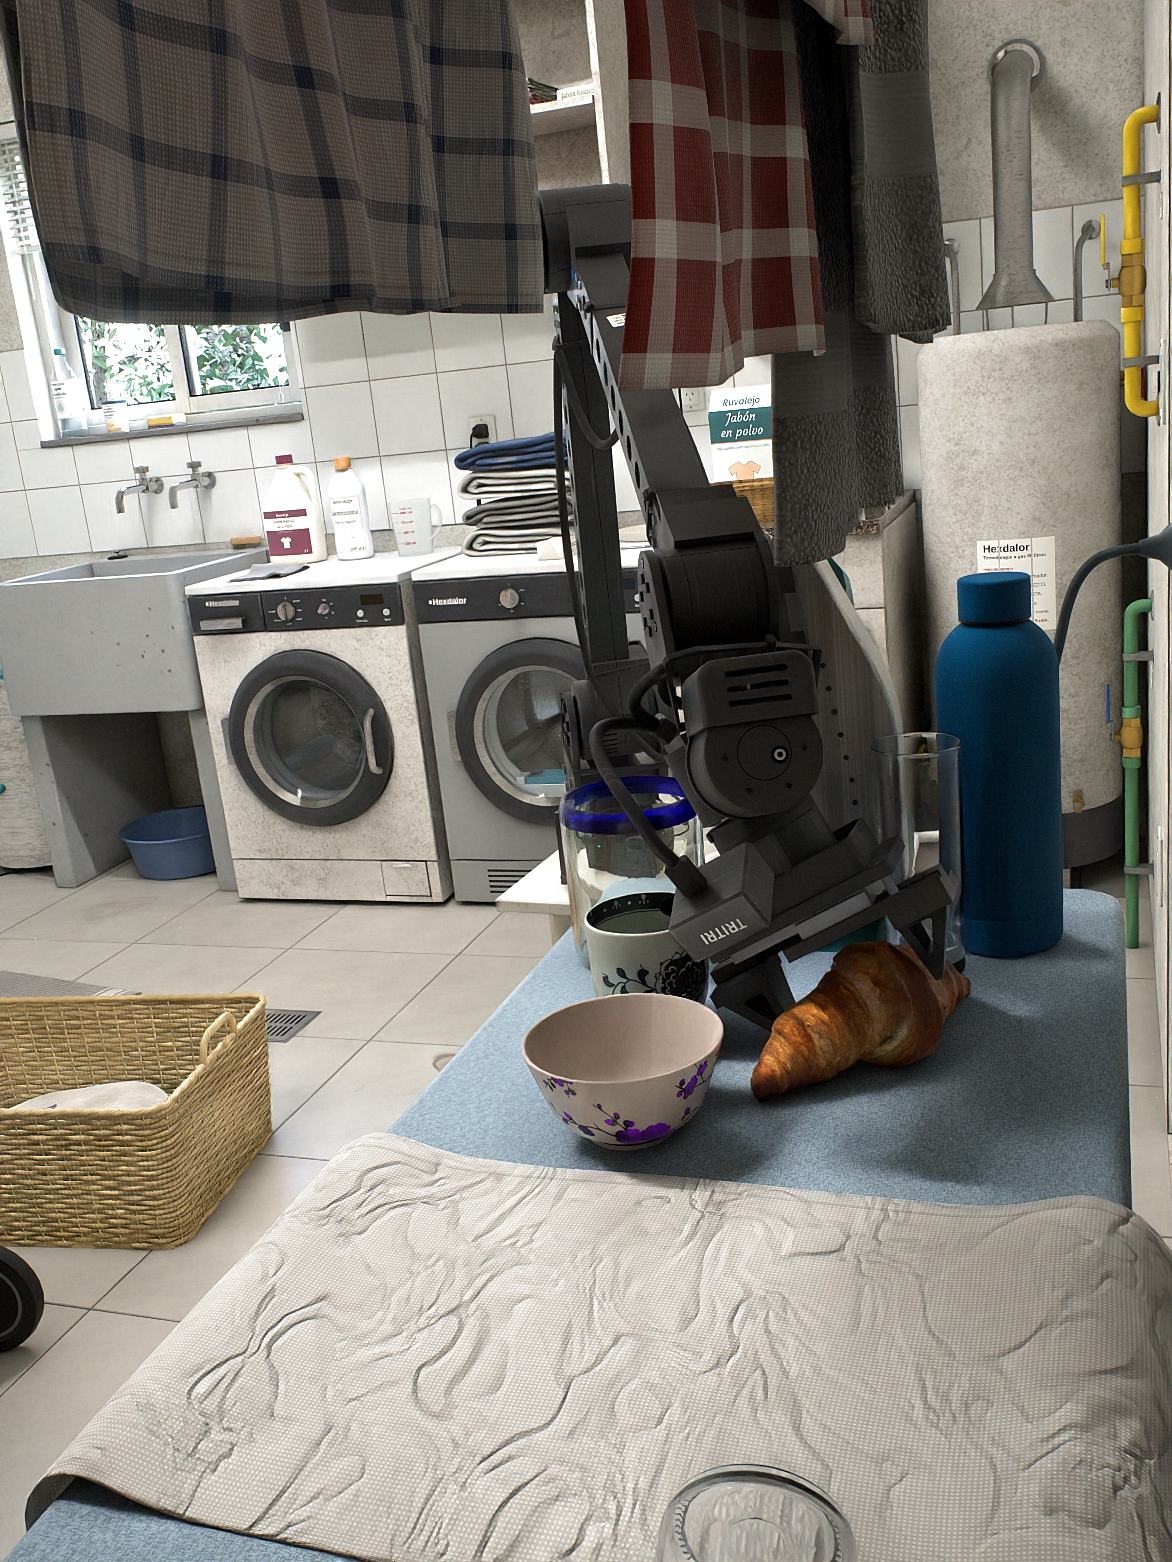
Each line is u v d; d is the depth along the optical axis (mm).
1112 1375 497
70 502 4419
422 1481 495
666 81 379
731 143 474
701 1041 722
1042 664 822
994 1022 787
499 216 741
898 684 3289
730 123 472
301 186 558
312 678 3576
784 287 518
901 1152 669
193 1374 550
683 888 668
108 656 3849
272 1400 542
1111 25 3188
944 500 3196
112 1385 1974
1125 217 2282
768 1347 544
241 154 508
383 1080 2781
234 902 3906
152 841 4089
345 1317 589
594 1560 454
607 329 921
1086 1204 592
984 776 838
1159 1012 2640
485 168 731
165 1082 2670
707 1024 719
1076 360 3014
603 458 1157
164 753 4575
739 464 3495
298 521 3874
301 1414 534
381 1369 555
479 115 722
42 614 3880
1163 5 2070
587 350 1127
